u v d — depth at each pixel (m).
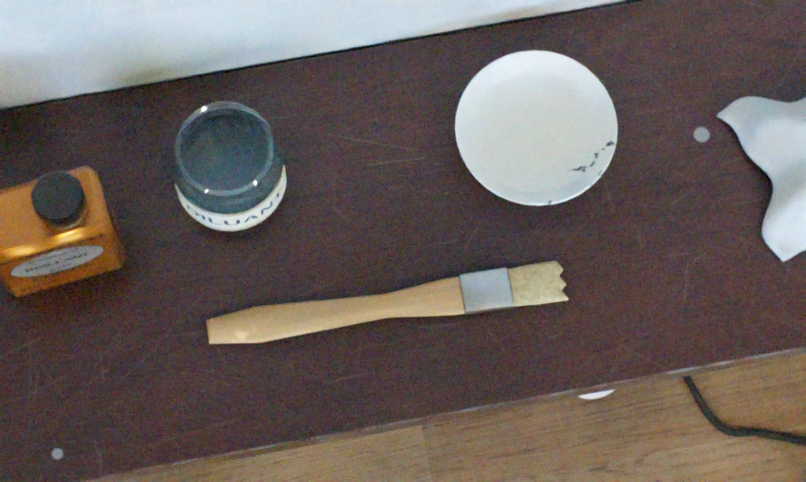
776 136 1.284
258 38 1.271
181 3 1.193
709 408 1.726
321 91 1.307
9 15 1.162
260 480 1.705
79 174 1.194
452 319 1.271
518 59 1.294
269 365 1.262
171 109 1.303
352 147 1.298
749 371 1.734
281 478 1.705
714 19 1.324
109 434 1.250
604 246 1.284
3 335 1.264
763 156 1.290
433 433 1.717
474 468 1.710
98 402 1.255
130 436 1.249
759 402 1.728
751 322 1.273
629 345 1.268
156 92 1.306
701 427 1.721
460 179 1.294
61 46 1.222
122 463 1.245
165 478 1.704
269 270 1.277
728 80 1.313
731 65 1.316
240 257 1.279
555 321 1.272
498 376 1.262
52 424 1.251
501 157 1.291
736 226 1.289
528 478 1.708
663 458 1.714
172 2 1.189
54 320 1.267
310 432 1.252
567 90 1.299
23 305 1.269
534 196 1.275
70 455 1.246
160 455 1.247
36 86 1.279
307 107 1.305
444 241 1.284
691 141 1.303
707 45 1.319
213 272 1.276
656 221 1.289
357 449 1.713
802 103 1.298
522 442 1.716
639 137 1.303
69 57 1.242
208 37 1.253
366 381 1.260
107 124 1.300
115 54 1.251
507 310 1.273
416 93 1.308
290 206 1.288
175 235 1.282
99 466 1.245
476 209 1.289
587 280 1.279
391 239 1.283
